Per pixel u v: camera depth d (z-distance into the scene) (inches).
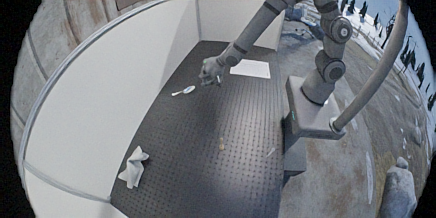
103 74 15.38
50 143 6.00
